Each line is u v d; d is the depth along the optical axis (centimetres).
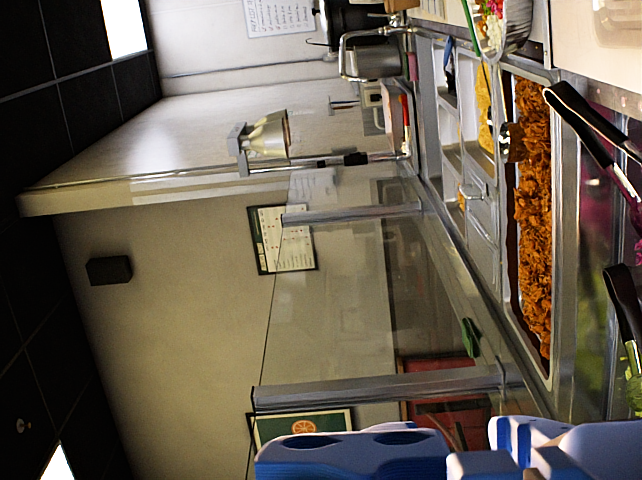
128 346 424.7
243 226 392.6
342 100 531.8
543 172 108.4
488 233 140.1
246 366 429.0
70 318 401.6
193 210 389.2
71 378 390.6
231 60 676.7
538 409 109.8
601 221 85.2
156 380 434.3
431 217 224.2
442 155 191.9
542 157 99.3
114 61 541.4
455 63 152.8
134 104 588.1
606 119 74.9
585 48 70.0
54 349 373.5
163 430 449.9
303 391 138.9
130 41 589.1
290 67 678.8
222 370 430.4
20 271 345.3
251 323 417.0
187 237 395.7
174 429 449.4
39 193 349.3
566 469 5.3
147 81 638.5
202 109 572.3
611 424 7.5
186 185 343.9
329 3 274.1
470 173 151.5
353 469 6.7
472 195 151.3
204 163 369.3
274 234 393.5
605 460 6.4
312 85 644.2
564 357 97.6
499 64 112.5
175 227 393.4
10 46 356.9
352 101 499.3
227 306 412.7
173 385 435.5
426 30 189.3
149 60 653.3
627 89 64.5
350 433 8.0
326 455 7.2
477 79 148.2
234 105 572.4
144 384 435.7
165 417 445.6
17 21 367.4
